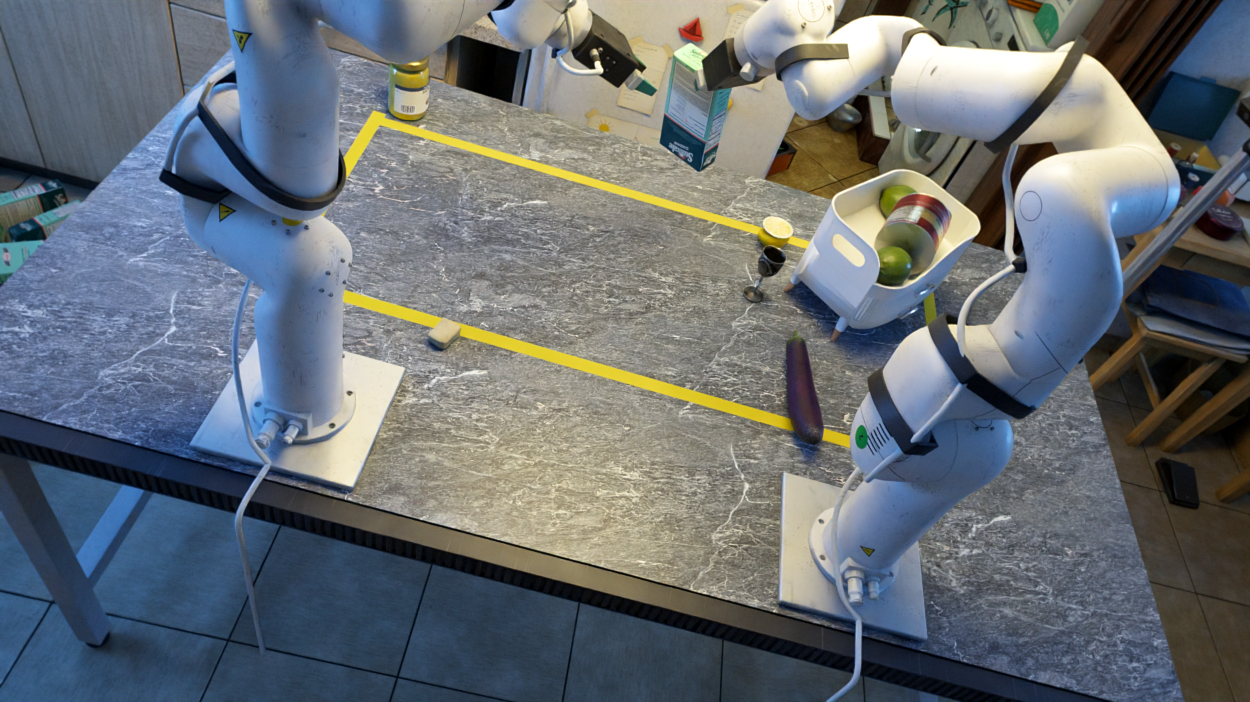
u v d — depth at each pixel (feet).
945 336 2.668
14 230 6.755
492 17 3.512
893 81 2.910
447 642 5.773
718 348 4.429
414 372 3.868
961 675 3.545
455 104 5.253
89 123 6.791
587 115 5.898
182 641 5.383
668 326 4.446
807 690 6.165
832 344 4.657
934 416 2.691
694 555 3.600
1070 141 2.774
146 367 3.558
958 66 2.706
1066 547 4.117
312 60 2.373
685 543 3.627
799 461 4.068
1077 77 2.592
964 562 3.913
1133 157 2.515
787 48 3.235
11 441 3.260
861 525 3.438
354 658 5.563
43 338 3.531
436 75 6.085
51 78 6.519
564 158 5.163
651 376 4.193
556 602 6.143
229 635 5.478
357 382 3.717
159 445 3.348
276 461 3.383
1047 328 2.572
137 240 3.979
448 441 3.675
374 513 3.389
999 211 8.198
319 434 3.470
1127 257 7.206
